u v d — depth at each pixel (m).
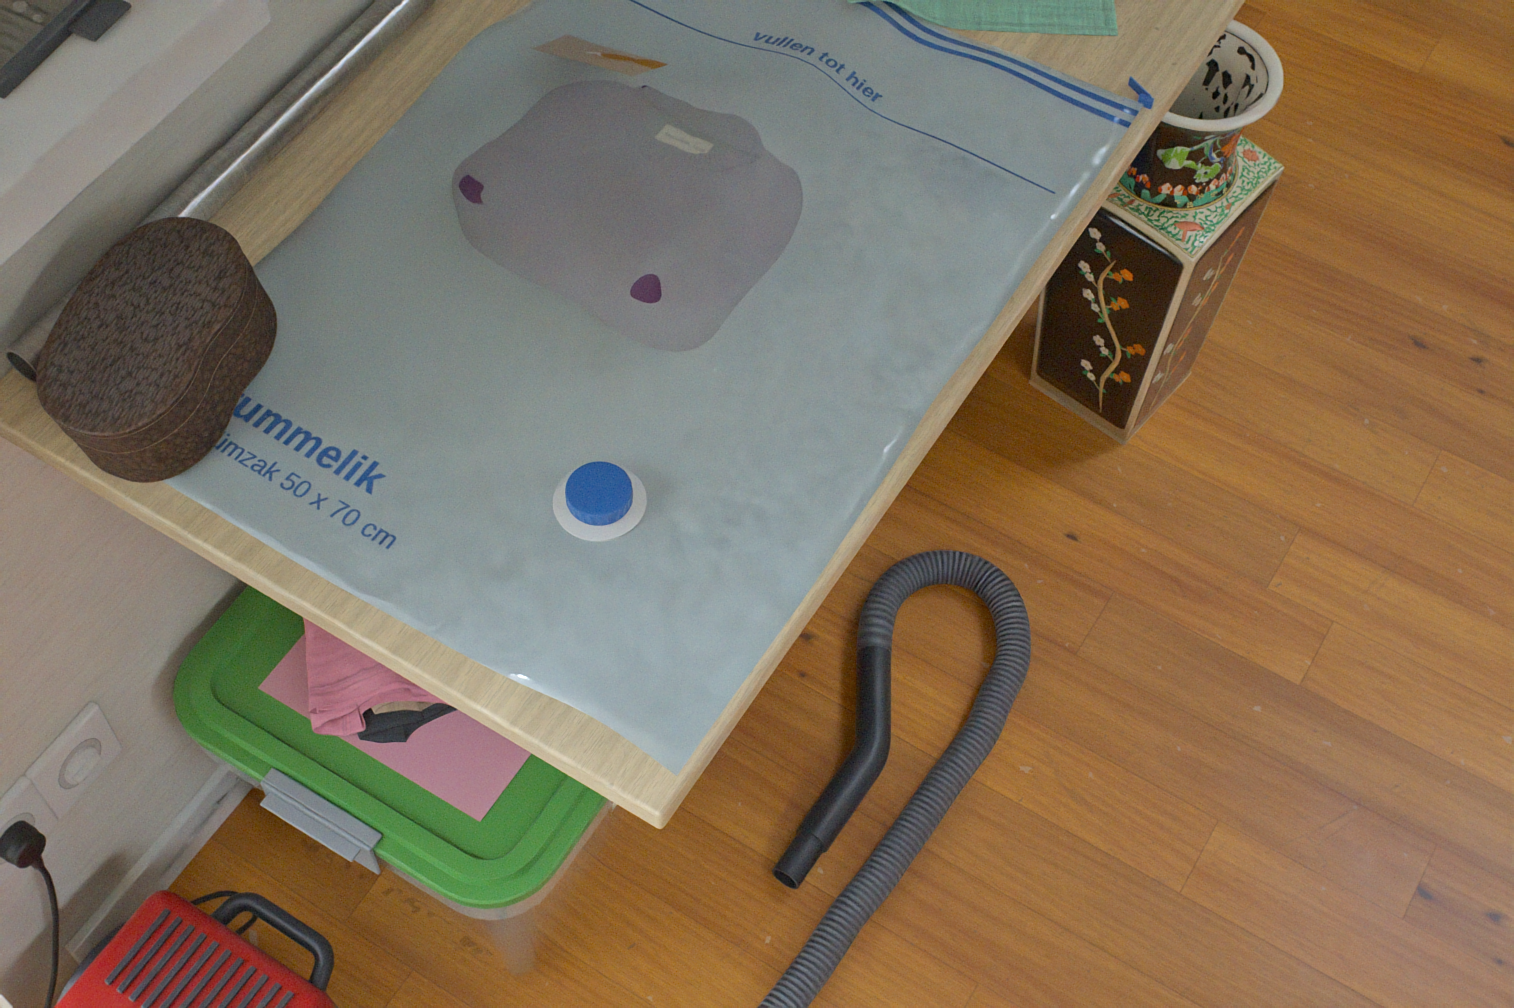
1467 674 2.072
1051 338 2.187
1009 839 1.962
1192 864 1.949
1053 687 2.059
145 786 1.813
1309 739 2.027
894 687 2.058
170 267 1.287
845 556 1.275
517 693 1.215
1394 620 2.108
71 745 1.645
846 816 1.946
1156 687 2.060
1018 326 2.331
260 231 1.425
